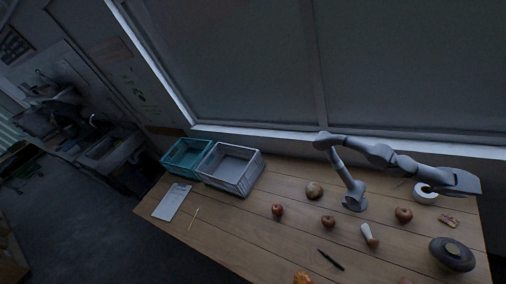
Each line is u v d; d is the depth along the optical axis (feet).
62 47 6.254
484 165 2.878
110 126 9.673
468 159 2.923
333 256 3.056
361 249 2.998
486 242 3.949
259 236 3.669
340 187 3.806
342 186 3.809
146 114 7.045
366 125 3.609
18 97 16.401
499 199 3.154
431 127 3.131
